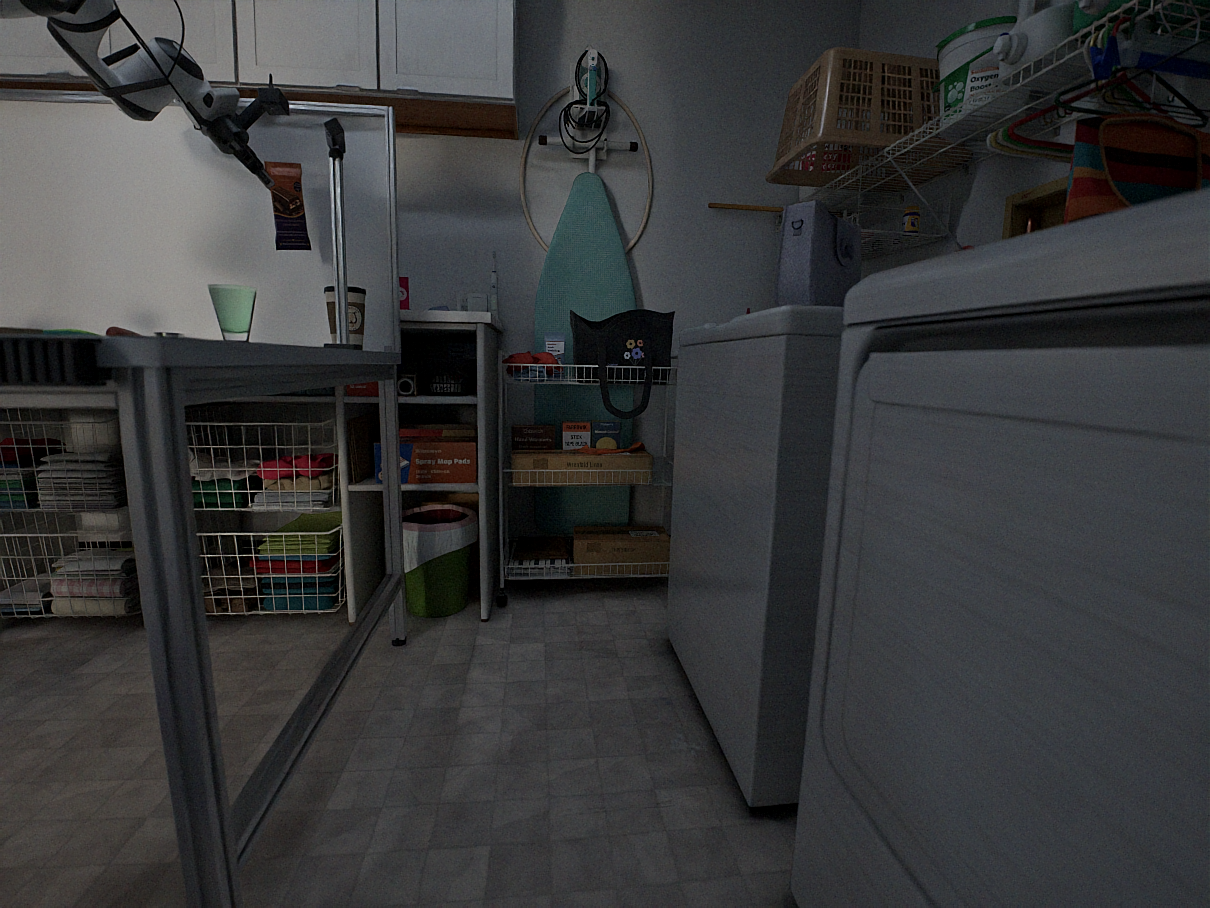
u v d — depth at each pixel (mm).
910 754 556
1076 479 383
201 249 1414
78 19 924
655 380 1863
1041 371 409
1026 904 414
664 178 2159
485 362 1679
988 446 462
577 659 1562
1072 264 387
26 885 820
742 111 2154
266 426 2126
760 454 969
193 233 1405
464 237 2105
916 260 1850
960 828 486
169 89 1152
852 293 672
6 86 1671
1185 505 314
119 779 1051
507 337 2184
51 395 523
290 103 1371
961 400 490
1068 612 388
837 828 700
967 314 493
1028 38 1059
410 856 915
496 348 2119
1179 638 316
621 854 932
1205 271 305
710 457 1251
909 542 562
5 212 1336
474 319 1596
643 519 2374
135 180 1367
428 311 1576
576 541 1960
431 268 2108
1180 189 883
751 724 1002
